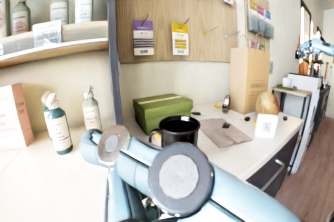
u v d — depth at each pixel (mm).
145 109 418
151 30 524
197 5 606
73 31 236
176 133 233
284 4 969
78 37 243
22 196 184
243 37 796
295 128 389
